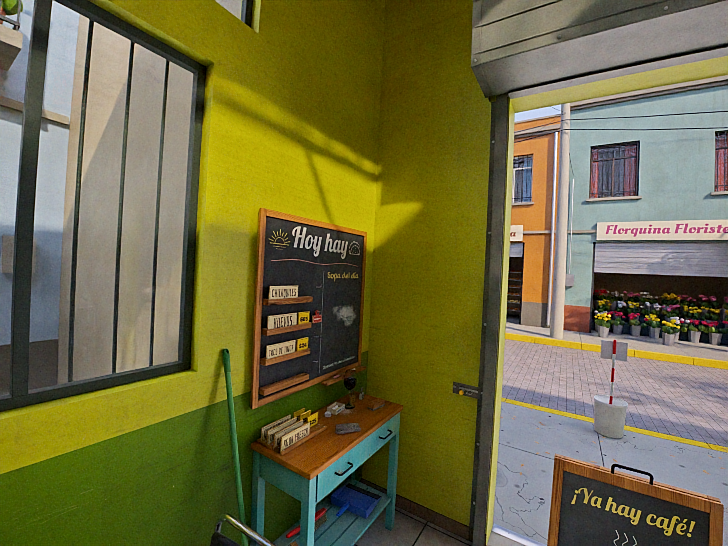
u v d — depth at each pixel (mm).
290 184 1642
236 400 1419
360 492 2003
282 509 1680
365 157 2218
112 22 1011
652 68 1478
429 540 1909
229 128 1335
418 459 2119
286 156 1610
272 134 1529
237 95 1358
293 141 1645
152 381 1138
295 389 1684
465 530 1928
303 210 1729
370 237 2316
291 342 1614
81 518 949
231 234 1367
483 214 1934
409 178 2209
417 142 2182
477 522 1835
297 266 1673
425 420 2100
